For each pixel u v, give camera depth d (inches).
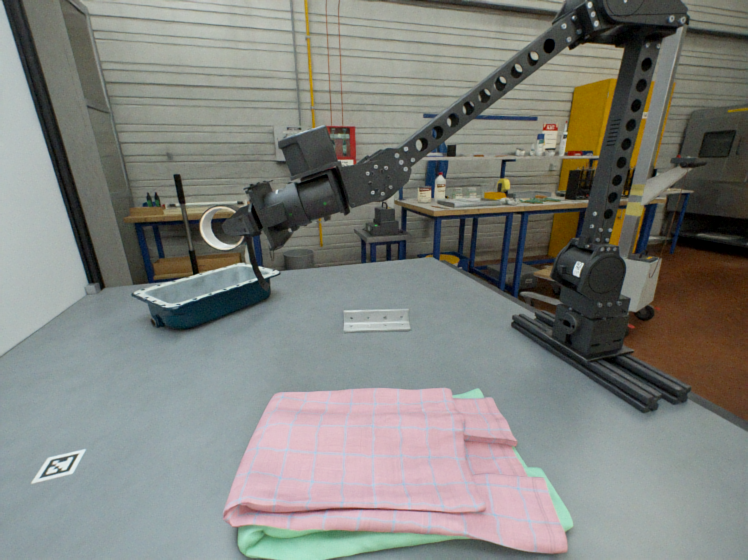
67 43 61.76
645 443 18.56
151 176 119.21
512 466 16.95
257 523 13.39
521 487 15.38
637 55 19.52
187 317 31.28
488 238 165.11
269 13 113.99
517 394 22.61
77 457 18.16
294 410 19.20
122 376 25.14
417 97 135.50
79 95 63.94
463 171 150.71
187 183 122.90
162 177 120.21
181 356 27.67
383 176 18.56
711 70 170.27
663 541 13.79
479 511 14.20
